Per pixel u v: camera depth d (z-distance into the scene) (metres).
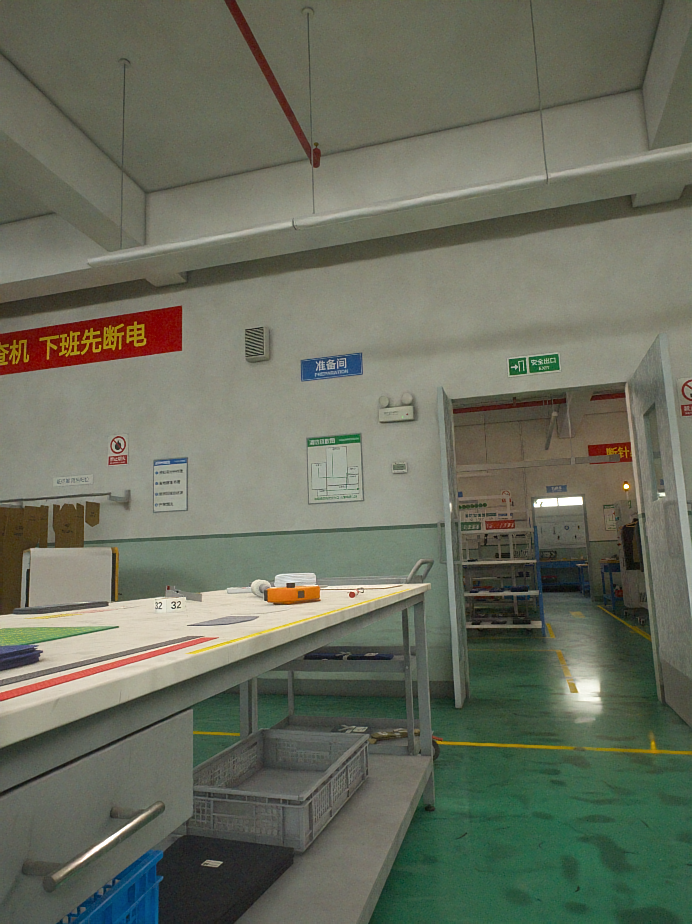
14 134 3.538
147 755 0.658
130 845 0.620
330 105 3.979
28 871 0.487
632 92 3.933
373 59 3.626
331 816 1.829
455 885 1.846
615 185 4.033
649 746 3.098
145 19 3.309
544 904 1.730
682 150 2.659
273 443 4.949
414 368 4.723
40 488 5.487
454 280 4.733
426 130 4.242
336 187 4.402
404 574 4.531
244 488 4.963
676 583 3.445
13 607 5.061
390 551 4.582
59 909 0.523
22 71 3.624
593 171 2.760
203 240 3.245
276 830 1.746
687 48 3.054
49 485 5.466
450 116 4.116
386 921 1.675
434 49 3.570
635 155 2.707
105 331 5.527
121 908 0.956
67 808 0.541
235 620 1.122
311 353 4.967
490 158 4.125
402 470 4.618
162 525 5.114
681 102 3.421
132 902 0.972
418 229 4.487
